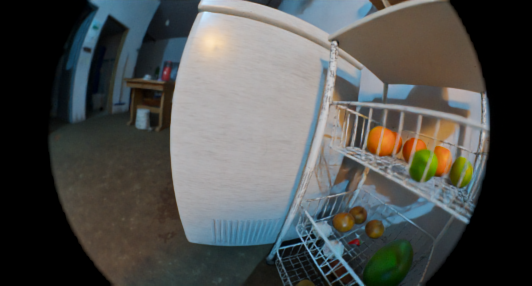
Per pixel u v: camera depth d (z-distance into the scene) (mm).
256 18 250
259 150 316
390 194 278
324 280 199
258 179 333
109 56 1294
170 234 346
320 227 245
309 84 316
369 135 239
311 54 300
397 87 304
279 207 379
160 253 227
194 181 285
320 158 378
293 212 284
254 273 295
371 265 89
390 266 56
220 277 241
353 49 226
